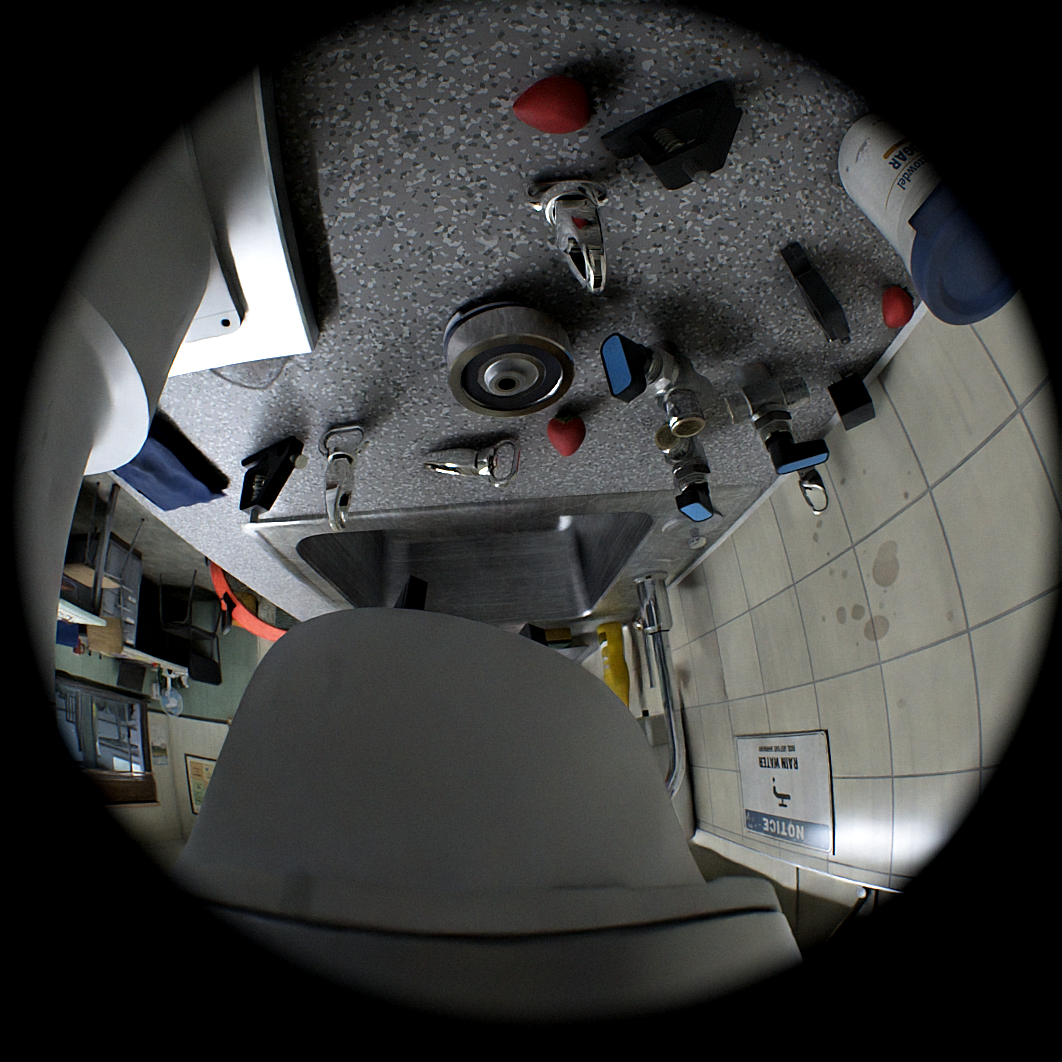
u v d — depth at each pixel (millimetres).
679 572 678
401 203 160
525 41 99
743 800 485
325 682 52
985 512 189
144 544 2421
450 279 203
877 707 285
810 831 336
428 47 96
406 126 127
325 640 60
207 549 436
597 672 1352
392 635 62
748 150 142
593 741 58
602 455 365
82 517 1956
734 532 544
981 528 193
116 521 2085
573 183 144
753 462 401
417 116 124
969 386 192
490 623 864
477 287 209
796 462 250
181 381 219
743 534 522
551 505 425
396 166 143
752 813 458
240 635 3557
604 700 70
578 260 146
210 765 2977
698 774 637
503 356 212
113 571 2145
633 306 230
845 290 215
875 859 232
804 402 262
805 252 193
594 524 751
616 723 66
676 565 649
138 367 100
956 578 215
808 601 397
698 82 114
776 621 453
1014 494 163
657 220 181
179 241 107
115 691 2418
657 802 56
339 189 146
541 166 153
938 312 127
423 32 90
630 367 213
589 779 51
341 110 113
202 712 3191
